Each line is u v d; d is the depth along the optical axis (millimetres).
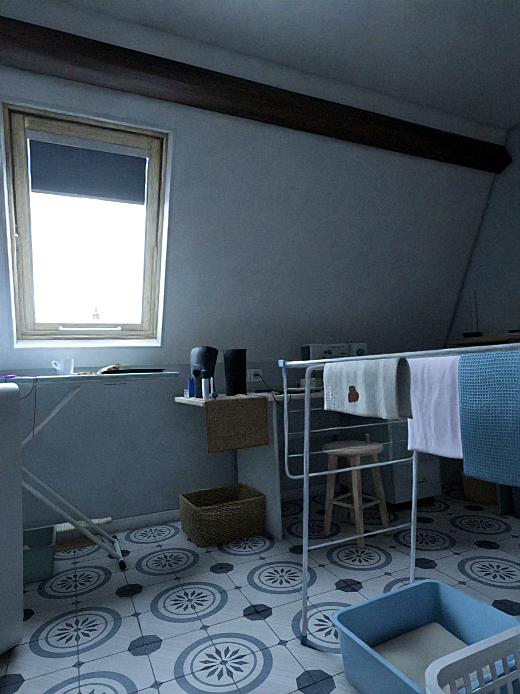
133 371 2134
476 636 1281
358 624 1282
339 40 2118
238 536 2267
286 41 2110
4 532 1365
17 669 1313
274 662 1294
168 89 2046
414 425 1357
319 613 1544
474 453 978
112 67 1909
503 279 3051
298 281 2786
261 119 2289
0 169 1962
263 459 2385
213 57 2136
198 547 2182
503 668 949
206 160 2298
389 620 1334
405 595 1375
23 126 2057
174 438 2624
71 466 2382
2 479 1370
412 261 3092
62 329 2417
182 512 2406
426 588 1417
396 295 3149
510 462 899
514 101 2676
